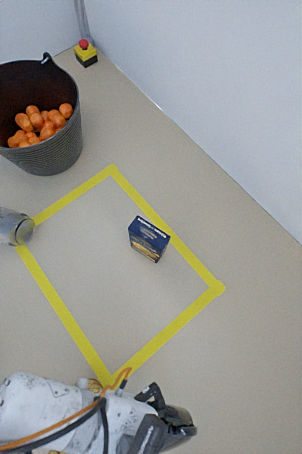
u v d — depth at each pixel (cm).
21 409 30.2
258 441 66.1
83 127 96.4
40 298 76.4
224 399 69.0
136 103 100.5
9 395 30.6
